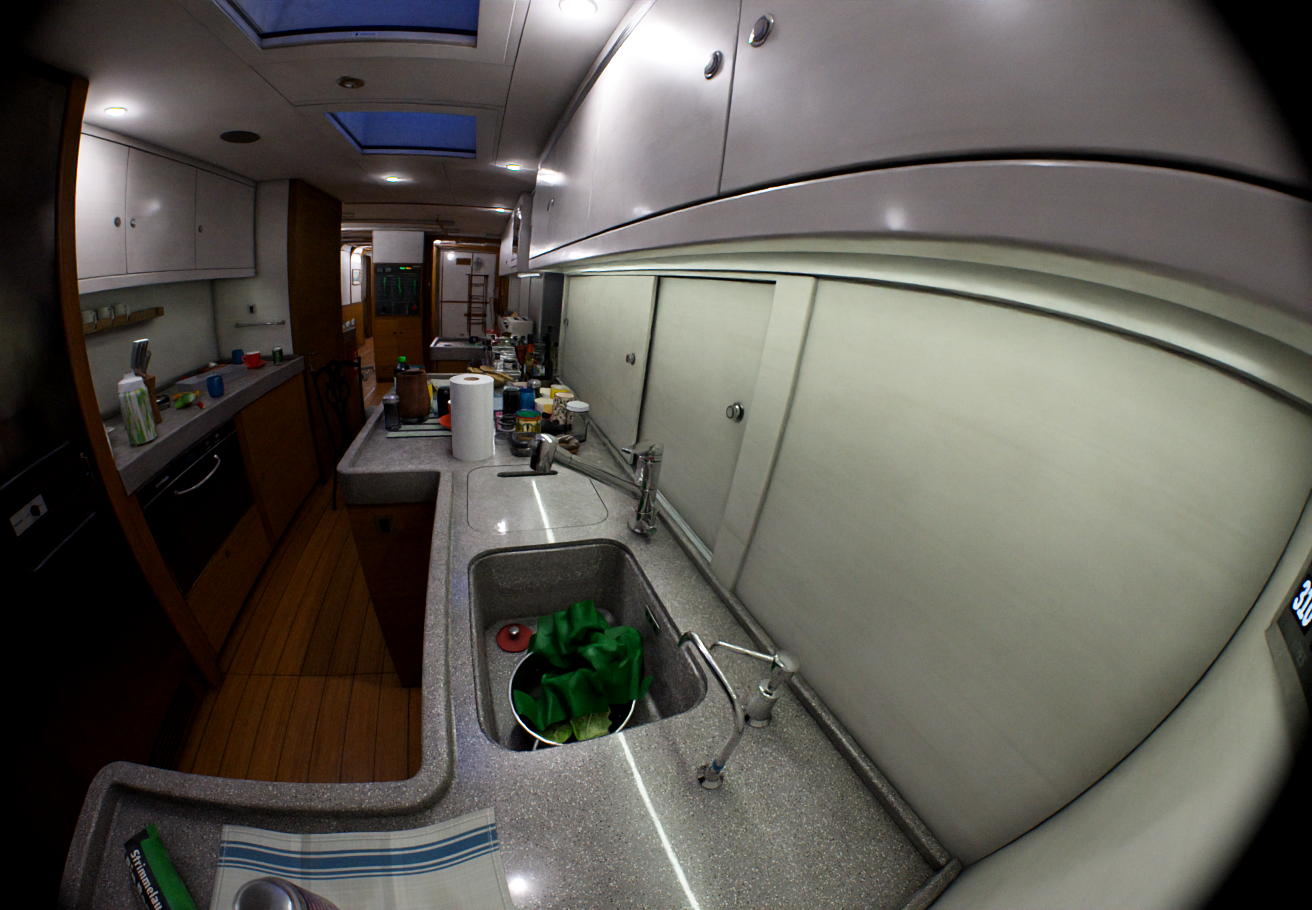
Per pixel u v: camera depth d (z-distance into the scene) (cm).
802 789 36.6
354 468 89.8
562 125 111.7
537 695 64.1
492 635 77.9
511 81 88.2
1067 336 21.3
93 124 37.3
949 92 13.7
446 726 38.2
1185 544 12.3
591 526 87.1
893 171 18.8
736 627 63.0
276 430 175.6
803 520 52.9
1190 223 5.2
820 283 47.7
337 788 27.5
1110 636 16.9
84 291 57.4
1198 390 11.5
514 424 130.1
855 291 42.6
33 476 34.2
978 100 12.4
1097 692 16.7
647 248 53.7
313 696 108.9
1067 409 21.9
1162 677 11.8
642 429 110.2
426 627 51.2
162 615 76.3
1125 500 17.3
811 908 23.1
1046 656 21.9
